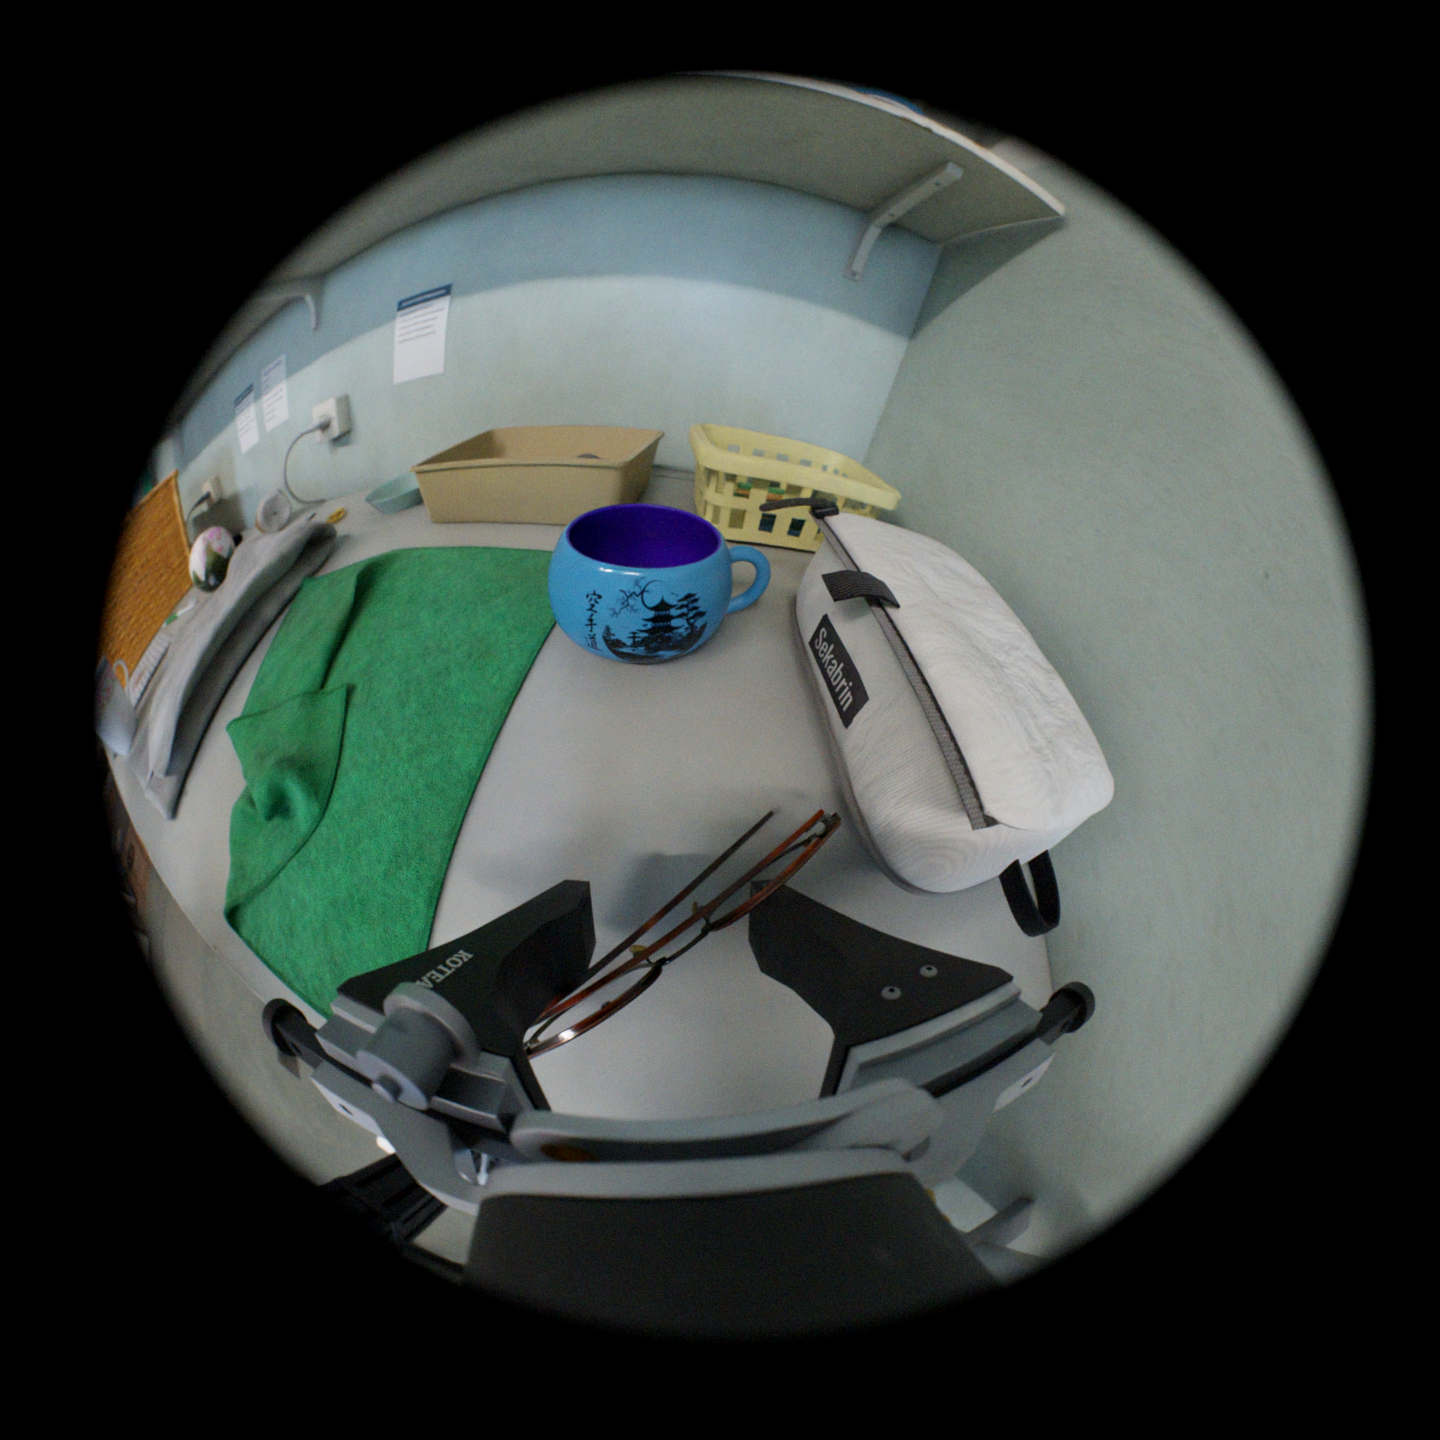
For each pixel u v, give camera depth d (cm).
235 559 11.7
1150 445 7.5
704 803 16.5
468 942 6.1
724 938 12.9
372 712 14.2
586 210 11.5
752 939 11.1
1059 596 17.1
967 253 12.2
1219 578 5.8
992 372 18.0
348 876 9.2
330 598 18.0
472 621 19.8
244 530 24.0
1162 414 5.6
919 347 26.9
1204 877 5.8
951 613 14.6
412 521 27.2
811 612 20.7
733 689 21.1
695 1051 9.8
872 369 32.8
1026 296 10.0
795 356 32.3
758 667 22.7
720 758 18.1
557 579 16.6
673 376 34.2
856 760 16.1
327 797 10.5
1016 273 9.1
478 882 11.7
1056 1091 7.6
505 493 25.8
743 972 12.1
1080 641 15.7
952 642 12.8
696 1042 10.0
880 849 14.8
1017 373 15.5
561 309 23.8
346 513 27.5
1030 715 11.5
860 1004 5.4
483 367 27.4
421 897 10.2
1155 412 6.0
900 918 14.5
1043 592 18.4
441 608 19.9
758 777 17.9
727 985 11.7
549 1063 8.1
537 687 18.3
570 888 10.2
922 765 12.2
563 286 21.0
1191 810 7.6
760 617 26.0
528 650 19.3
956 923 14.6
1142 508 9.7
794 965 9.0
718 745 18.6
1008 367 16.1
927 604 14.5
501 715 16.4
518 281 18.3
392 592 19.9
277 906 6.2
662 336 29.5
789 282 23.6
